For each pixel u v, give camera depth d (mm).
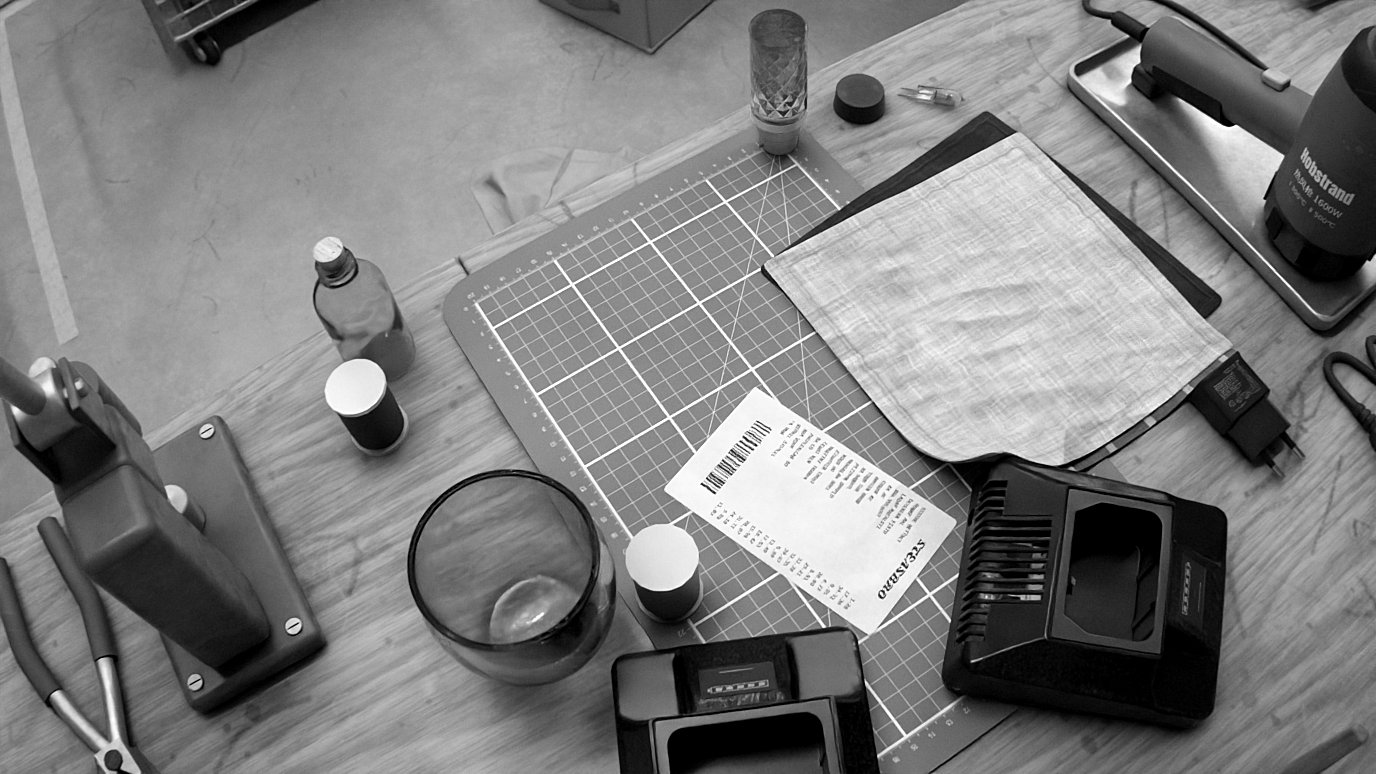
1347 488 546
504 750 513
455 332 627
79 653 544
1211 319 605
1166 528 494
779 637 508
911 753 498
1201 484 556
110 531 414
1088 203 646
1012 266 626
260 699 529
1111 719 499
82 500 421
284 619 534
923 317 610
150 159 1903
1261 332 599
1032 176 658
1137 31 676
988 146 673
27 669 525
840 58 1898
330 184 1830
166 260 1779
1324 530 536
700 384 602
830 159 673
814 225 649
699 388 600
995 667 479
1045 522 504
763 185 665
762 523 560
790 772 486
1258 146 664
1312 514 541
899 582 540
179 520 461
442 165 1831
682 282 634
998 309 611
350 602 554
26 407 389
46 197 1884
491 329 627
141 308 1732
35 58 2102
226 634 499
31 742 518
